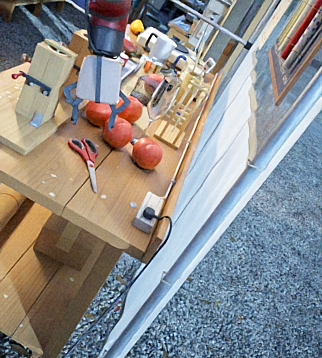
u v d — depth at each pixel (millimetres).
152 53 1868
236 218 2845
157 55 1858
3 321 1130
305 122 611
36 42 3599
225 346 1872
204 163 1603
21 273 1279
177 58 1831
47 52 910
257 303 2224
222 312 2035
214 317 1976
